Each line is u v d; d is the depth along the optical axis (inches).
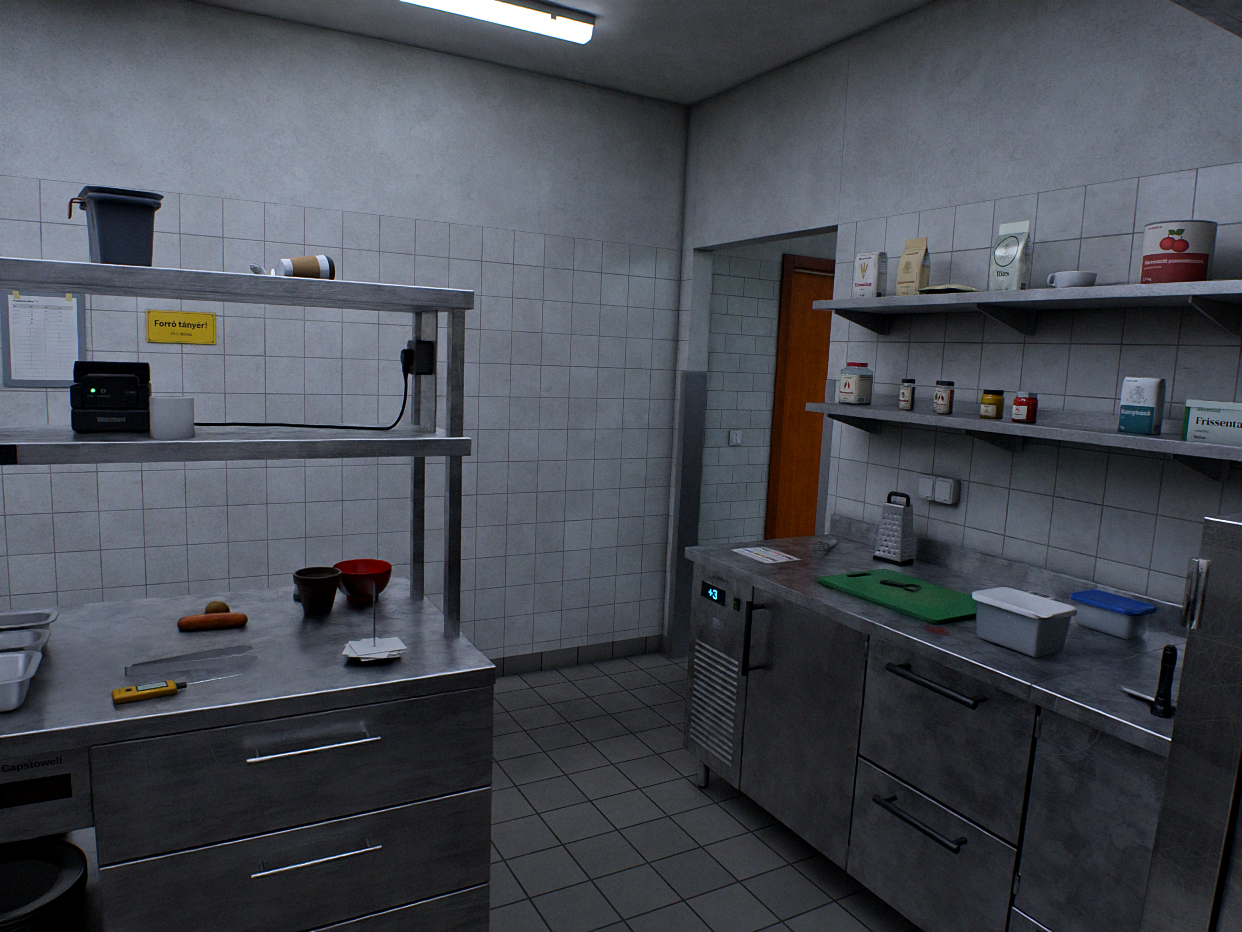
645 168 155.06
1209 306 73.37
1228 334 77.74
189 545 125.88
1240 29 40.79
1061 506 93.65
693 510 166.36
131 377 63.31
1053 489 94.47
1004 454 100.06
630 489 163.17
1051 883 67.82
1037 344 95.73
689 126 157.86
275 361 128.35
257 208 124.05
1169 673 60.98
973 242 103.00
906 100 111.52
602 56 133.10
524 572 154.40
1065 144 91.70
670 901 92.04
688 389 161.79
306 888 62.00
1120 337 87.08
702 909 90.86
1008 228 92.41
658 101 154.44
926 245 102.56
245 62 120.39
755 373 174.25
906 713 81.52
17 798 52.48
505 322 145.87
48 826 53.63
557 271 149.32
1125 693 66.19
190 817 57.21
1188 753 22.59
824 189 126.16
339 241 130.49
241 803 58.81
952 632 80.59
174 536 124.68
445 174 137.14
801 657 95.15
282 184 125.27
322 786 61.56
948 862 77.22
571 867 97.58
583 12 116.02
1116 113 86.44
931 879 79.03
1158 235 74.93
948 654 75.00
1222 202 77.72
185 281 58.85
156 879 56.61
